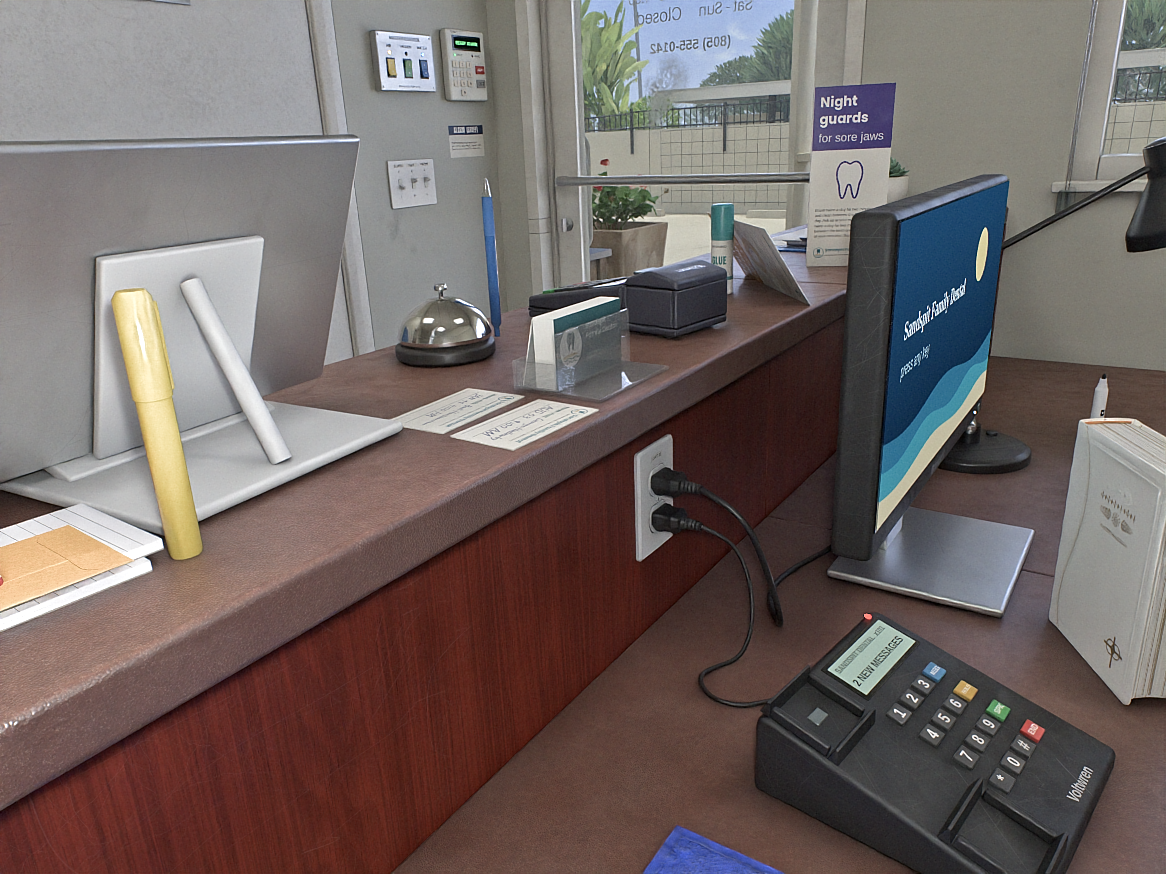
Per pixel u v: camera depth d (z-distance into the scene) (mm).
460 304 717
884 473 768
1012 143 1743
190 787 464
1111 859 596
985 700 690
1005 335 1854
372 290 2144
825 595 940
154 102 1648
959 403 1021
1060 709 746
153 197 437
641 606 879
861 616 897
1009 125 1736
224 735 477
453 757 654
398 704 593
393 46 2057
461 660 644
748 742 721
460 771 664
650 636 878
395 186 2148
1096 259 1722
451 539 457
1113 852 601
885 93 1047
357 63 2005
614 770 696
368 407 605
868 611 906
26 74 1466
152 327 359
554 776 692
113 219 424
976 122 1767
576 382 643
